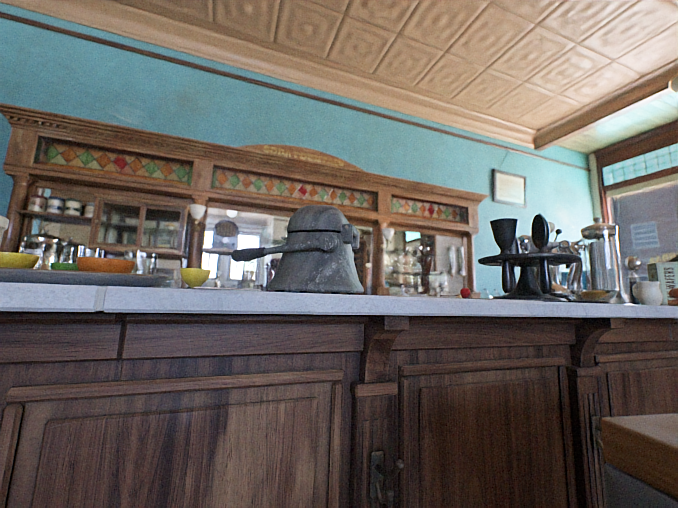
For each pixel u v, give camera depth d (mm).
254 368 489
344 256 601
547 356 718
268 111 3434
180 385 438
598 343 768
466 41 3147
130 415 417
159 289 360
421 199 3796
